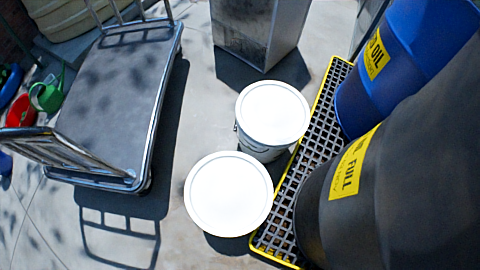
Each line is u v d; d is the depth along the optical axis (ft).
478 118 0.371
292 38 4.092
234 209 2.120
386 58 1.901
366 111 2.544
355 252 1.138
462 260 0.315
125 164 2.461
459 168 0.446
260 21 3.138
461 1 0.660
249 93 2.732
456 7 0.746
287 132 2.509
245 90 2.711
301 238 2.323
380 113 2.277
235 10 3.288
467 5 0.621
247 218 2.087
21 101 3.641
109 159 2.479
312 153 3.082
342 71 3.825
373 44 2.172
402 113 1.051
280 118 2.581
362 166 1.292
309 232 2.033
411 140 0.814
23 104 3.733
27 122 3.454
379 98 2.221
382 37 1.922
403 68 1.687
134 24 3.463
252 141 2.583
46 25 3.668
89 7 2.817
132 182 2.358
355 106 2.755
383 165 1.000
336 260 1.463
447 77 0.627
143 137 2.626
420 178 0.672
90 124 2.693
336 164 1.907
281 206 2.750
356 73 2.667
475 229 0.299
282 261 2.425
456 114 0.506
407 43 1.505
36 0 2.719
